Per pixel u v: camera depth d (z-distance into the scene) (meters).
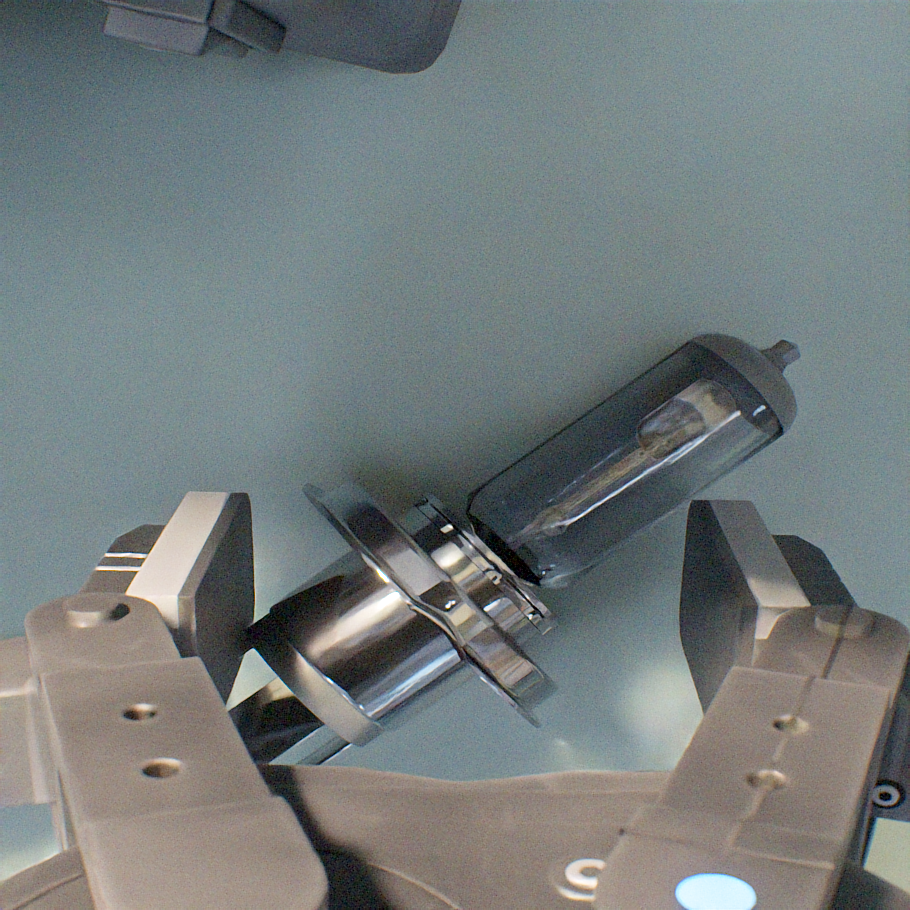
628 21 0.177
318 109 0.184
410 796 0.103
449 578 0.155
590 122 0.180
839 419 0.184
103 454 0.197
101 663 0.122
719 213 0.181
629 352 0.185
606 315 0.185
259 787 0.094
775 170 0.179
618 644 0.193
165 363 0.193
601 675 0.194
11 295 0.194
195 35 0.128
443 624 0.148
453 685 0.168
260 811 0.087
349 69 0.183
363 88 0.183
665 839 0.084
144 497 0.197
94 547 0.200
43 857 0.210
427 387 0.190
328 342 0.190
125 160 0.189
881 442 0.184
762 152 0.179
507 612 0.164
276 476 0.194
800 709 0.105
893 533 0.186
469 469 0.191
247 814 0.086
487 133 0.182
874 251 0.179
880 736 0.107
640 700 0.194
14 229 0.192
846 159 0.177
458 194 0.184
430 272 0.187
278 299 0.190
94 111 0.188
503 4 0.179
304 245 0.188
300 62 0.183
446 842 0.097
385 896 0.091
